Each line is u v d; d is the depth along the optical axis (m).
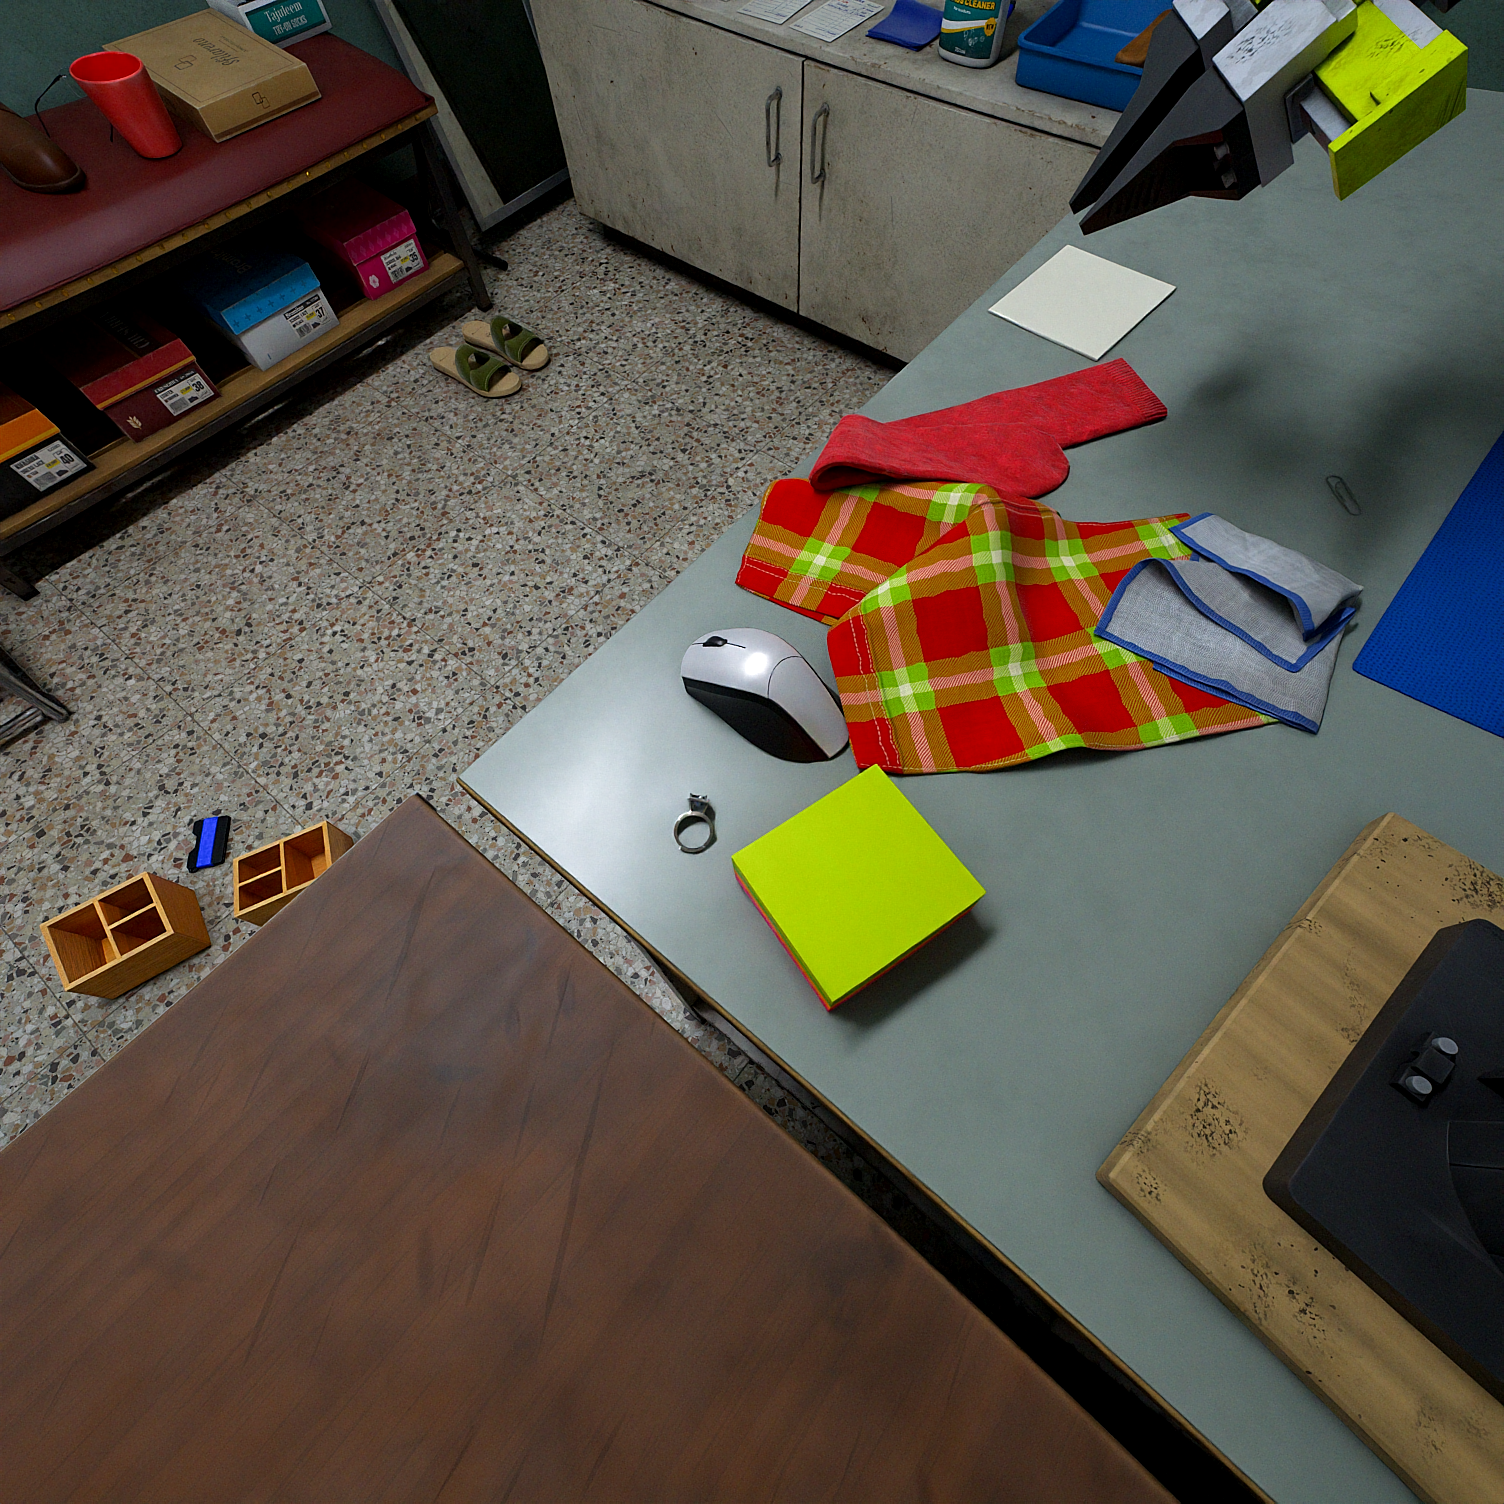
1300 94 0.299
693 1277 0.273
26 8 1.415
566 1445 0.254
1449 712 0.364
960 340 0.515
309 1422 0.261
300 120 1.417
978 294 1.394
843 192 1.428
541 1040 0.314
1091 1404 0.714
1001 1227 0.276
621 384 1.728
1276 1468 0.245
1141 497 0.440
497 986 0.325
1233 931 0.321
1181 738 0.361
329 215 1.657
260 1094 0.309
